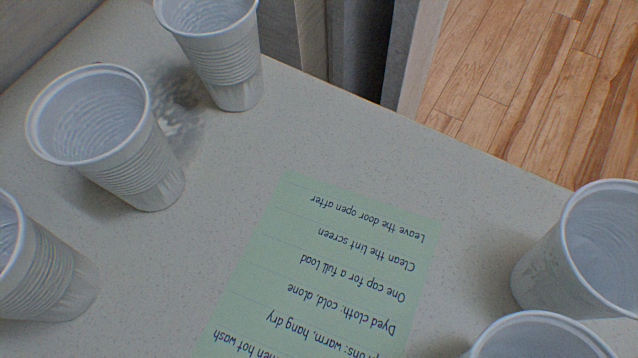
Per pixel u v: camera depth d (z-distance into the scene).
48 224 0.306
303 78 0.361
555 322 0.178
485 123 1.404
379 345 0.262
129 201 0.283
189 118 0.344
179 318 0.274
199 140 0.335
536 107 1.428
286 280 0.282
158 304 0.278
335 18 0.647
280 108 0.347
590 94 1.448
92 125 0.270
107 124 0.278
